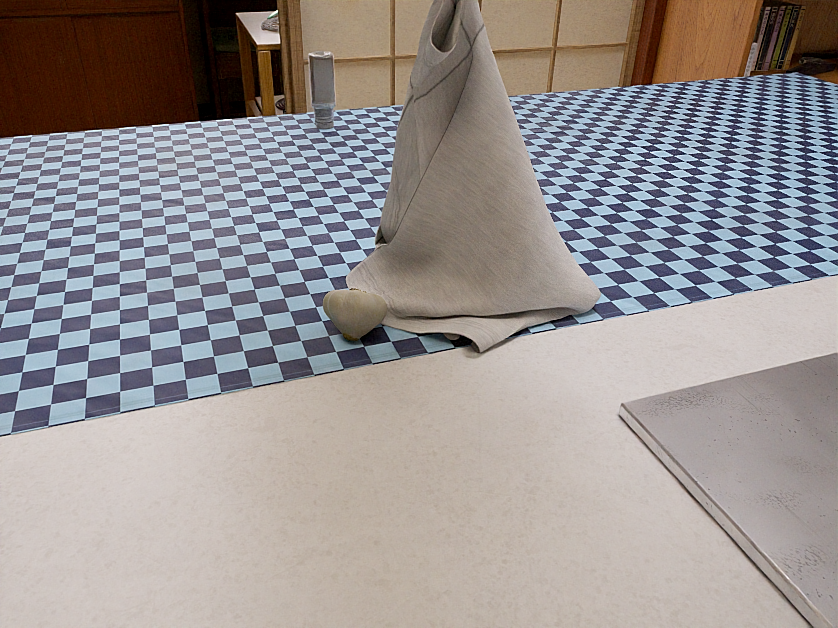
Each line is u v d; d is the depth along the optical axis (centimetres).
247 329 55.9
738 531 38.4
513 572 37.0
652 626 34.5
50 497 40.9
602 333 56.4
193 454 44.0
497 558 37.7
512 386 50.4
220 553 37.7
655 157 91.7
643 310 59.4
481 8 167.5
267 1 329.1
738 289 62.7
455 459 44.0
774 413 46.6
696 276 64.6
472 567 37.2
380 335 55.5
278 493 41.4
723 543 38.8
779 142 97.8
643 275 64.6
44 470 42.7
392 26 161.8
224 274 63.5
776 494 40.5
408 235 57.0
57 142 92.9
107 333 55.1
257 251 67.4
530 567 37.3
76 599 35.2
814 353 54.5
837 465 42.6
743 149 95.0
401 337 55.3
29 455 43.7
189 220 73.0
